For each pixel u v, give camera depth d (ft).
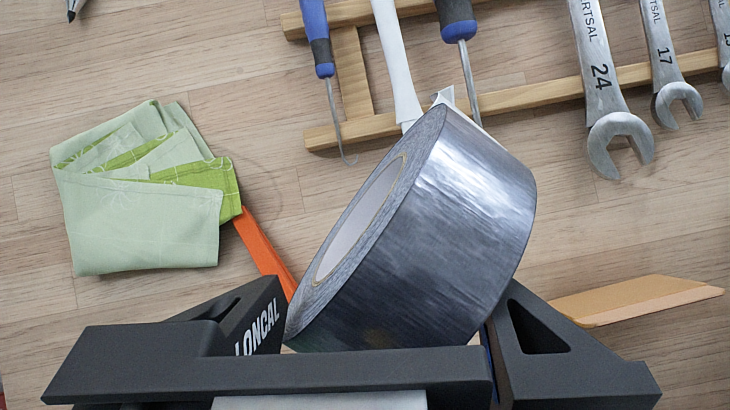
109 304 1.143
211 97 1.166
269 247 1.131
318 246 1.149
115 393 0.253
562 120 1.162
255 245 1.092
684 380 1.133
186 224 1.097
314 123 1.163
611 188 1.155
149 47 1.173
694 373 1.133
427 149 0.381
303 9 1.056
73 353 0.281
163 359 0.269
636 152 1.087
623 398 0.297
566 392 0.301
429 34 1.173
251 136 1.162
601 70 1.082
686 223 1.150
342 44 1.145
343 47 1.145
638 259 1.146
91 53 1.172
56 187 1.157
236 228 1.112
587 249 1.148
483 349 0.250
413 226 0.335
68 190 1.062
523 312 0.370
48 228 1.152
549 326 0.347
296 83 1.168
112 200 1.095
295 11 1.112
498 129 1.162
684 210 1.152
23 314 1.142
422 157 0.376
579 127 1.162
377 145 1.160
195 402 0.278
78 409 0.284
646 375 0.303
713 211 1.152
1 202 1.155
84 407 0.284
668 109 1.078
